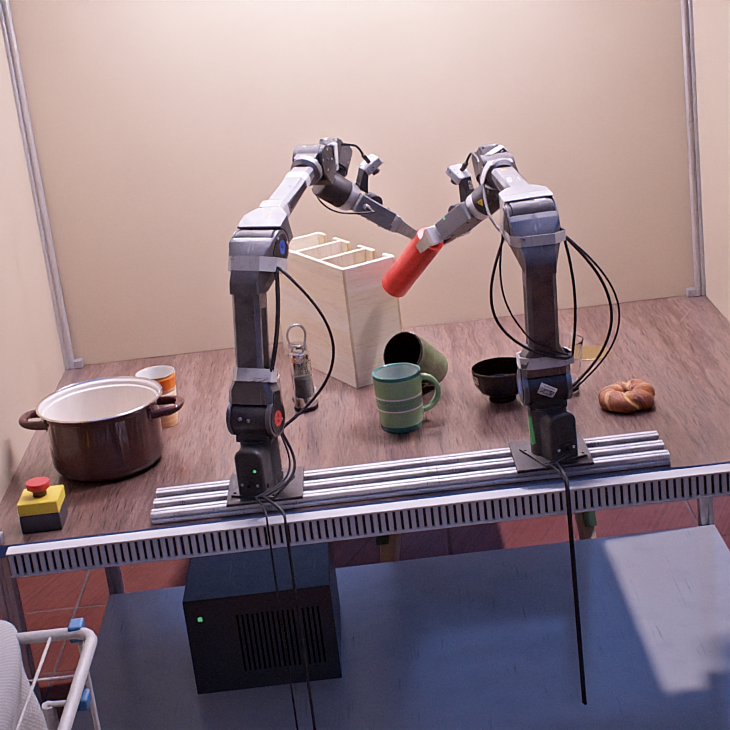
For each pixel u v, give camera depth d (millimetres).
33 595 4085
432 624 3230
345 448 2762
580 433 2705
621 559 3415
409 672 3054
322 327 3123
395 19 3192
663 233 3354
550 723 2826
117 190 3285
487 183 2689
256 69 3215
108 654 3263
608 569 3376
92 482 2734
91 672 3197
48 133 3242
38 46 3185
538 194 2457
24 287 3082
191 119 3243
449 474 2575
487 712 2885
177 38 3190
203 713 2994
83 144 3252
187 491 2613
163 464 2786
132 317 3373
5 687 1834
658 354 3051
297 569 3080
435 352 2965
